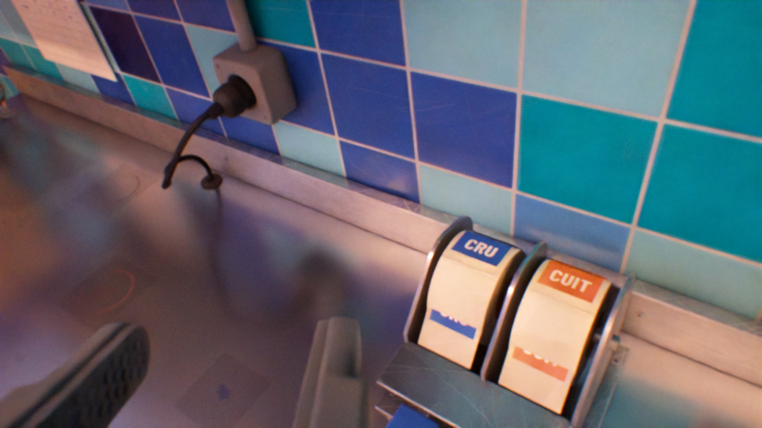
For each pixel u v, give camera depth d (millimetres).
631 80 382
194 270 657
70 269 688
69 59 901
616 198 450
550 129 446
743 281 429
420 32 461
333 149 638
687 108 371
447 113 500
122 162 860
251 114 615
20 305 652
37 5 845
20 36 976
